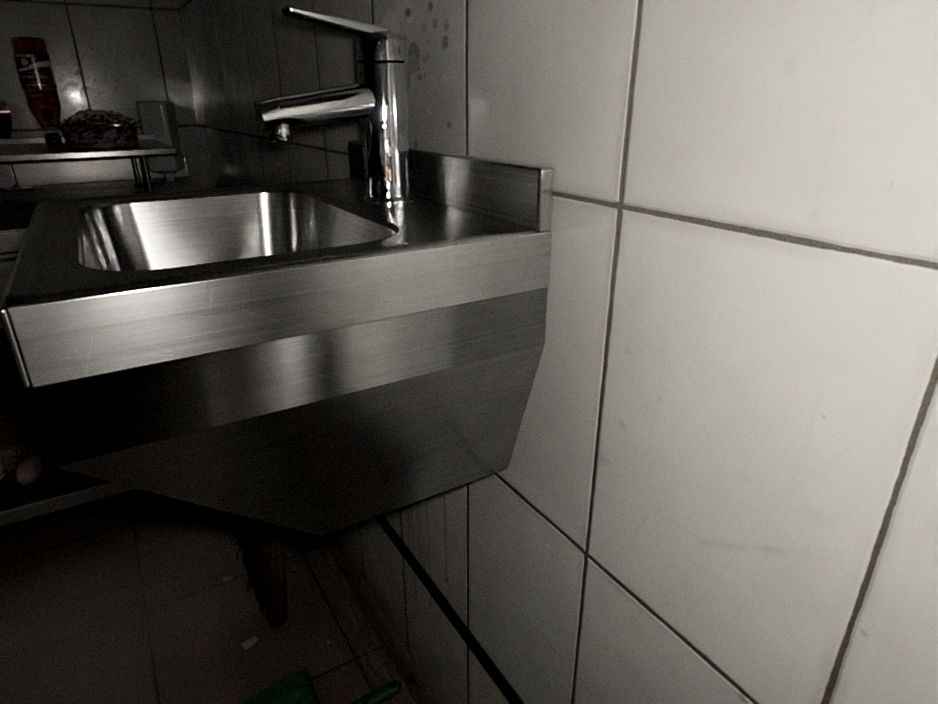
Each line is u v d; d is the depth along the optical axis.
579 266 0.454
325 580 1.309
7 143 1.445
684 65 0.342
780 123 0.302
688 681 0.445
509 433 0.572
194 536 1.444
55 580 1.315
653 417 0.420
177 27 1.671
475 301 0.460
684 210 0.362
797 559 0.345
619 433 0.454
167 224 0.653
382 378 0.440
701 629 0.422
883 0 0.254
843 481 0.312
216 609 1.237
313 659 1.124
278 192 0.696
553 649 0.608
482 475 0.594
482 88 0.514
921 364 0.270
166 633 1.182
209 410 0.381
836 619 0.332
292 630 1.186
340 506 0.507
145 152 1.255
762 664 0.382
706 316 0.364
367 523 1.098
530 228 0.469
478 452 0.565
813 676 0.352
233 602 1.254
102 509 1.543
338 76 0.781
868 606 0.314
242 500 0.442
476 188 0.529
